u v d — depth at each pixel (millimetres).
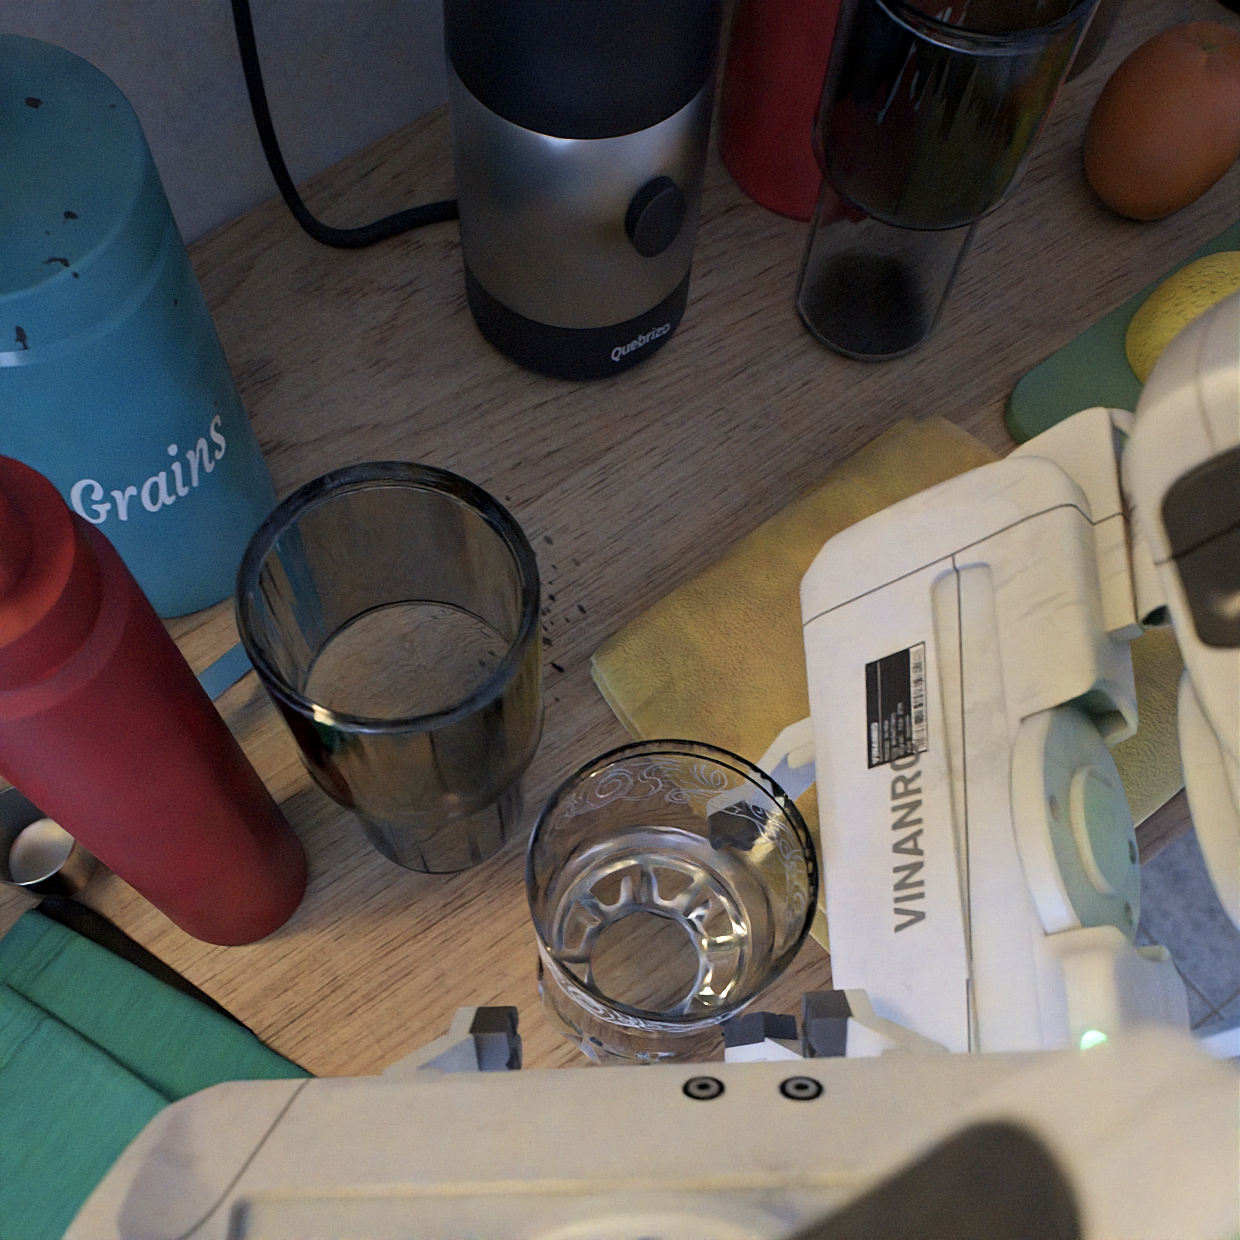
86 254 250
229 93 377
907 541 246
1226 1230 53
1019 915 224
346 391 395
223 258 407
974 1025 229
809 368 402
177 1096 323
